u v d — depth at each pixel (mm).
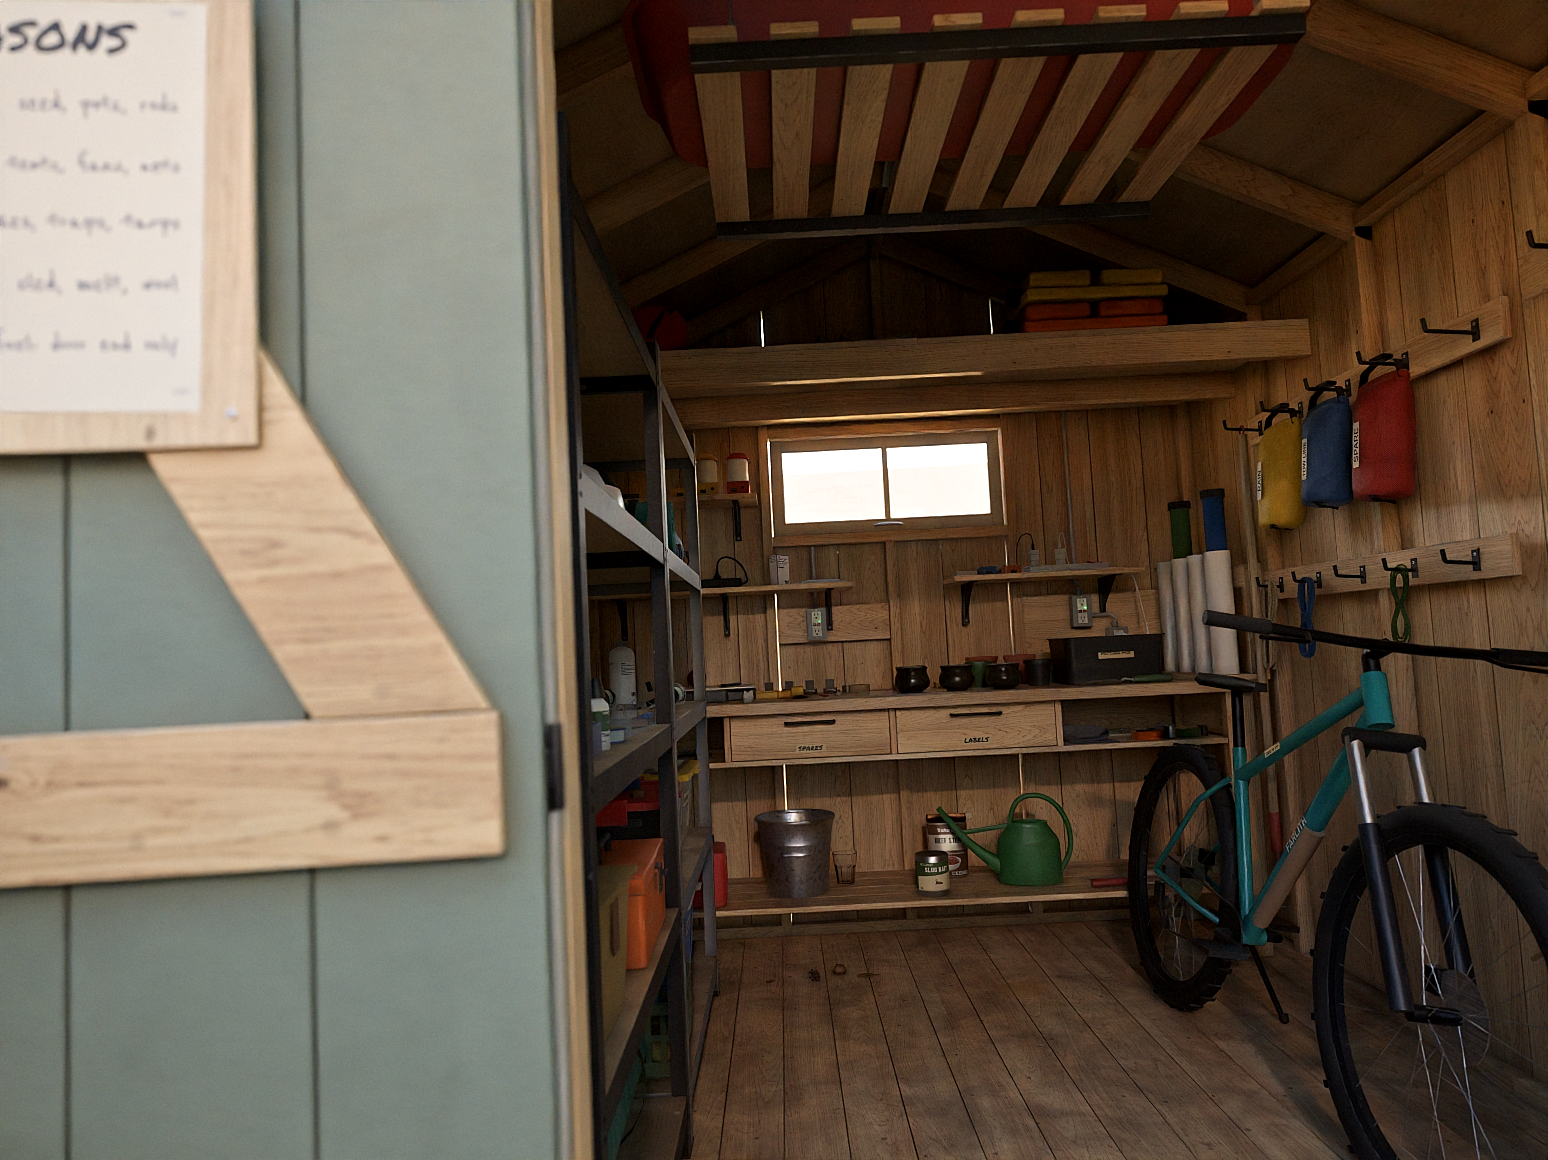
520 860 665
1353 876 2060
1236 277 3305
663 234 3143
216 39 663
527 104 750
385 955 654
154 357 645
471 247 693
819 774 3877
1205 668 3436
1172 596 3727
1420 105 2289
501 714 666
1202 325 2945
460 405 684
